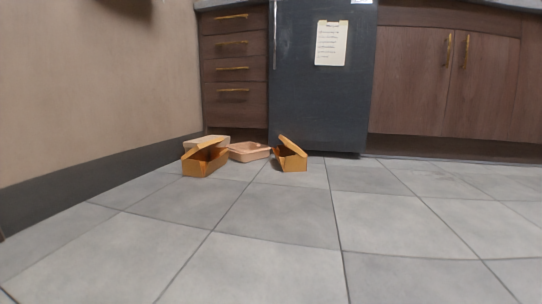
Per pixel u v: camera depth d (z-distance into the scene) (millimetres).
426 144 1006
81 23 480
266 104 1091
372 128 995
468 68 814
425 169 862
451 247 362
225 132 1263
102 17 540
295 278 315
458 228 422
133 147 723
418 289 277
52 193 448
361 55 887
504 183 665
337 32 884
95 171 576
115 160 648
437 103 890
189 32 1000
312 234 432
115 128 641
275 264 346
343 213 515
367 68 895
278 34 947
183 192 632
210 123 1200
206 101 1169
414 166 909
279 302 272
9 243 315
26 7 329
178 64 943
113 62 607
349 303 269
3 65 310
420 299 259
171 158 947
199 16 1047
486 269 290
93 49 532
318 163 959
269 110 1056
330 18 875
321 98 979
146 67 751
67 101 478
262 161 988
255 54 1035
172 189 652
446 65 808
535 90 738
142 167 772
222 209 534
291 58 963
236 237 420
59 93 453
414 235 412
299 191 651
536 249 304
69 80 476
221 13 1017
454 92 858
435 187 663
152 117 809
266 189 665
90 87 540
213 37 1061
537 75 718
